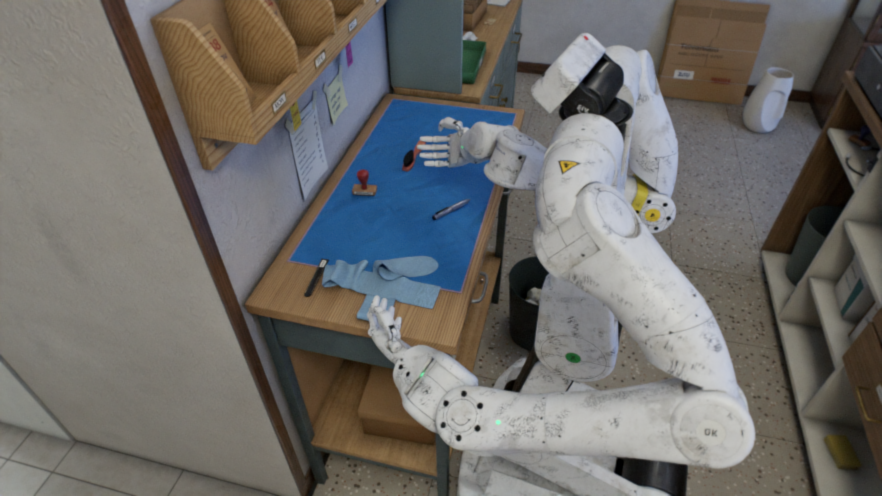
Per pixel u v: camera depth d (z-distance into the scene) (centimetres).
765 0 331.7
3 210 112.4
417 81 190.4
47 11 77.4
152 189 96.6
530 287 226.3
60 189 103.1
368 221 141.1
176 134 93.2
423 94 192.6
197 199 99.9
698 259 258.4
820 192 223.7
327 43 114.2
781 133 336.9
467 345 190.0
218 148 101.7
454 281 125.6
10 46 83.3
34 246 118.4
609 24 362.7
